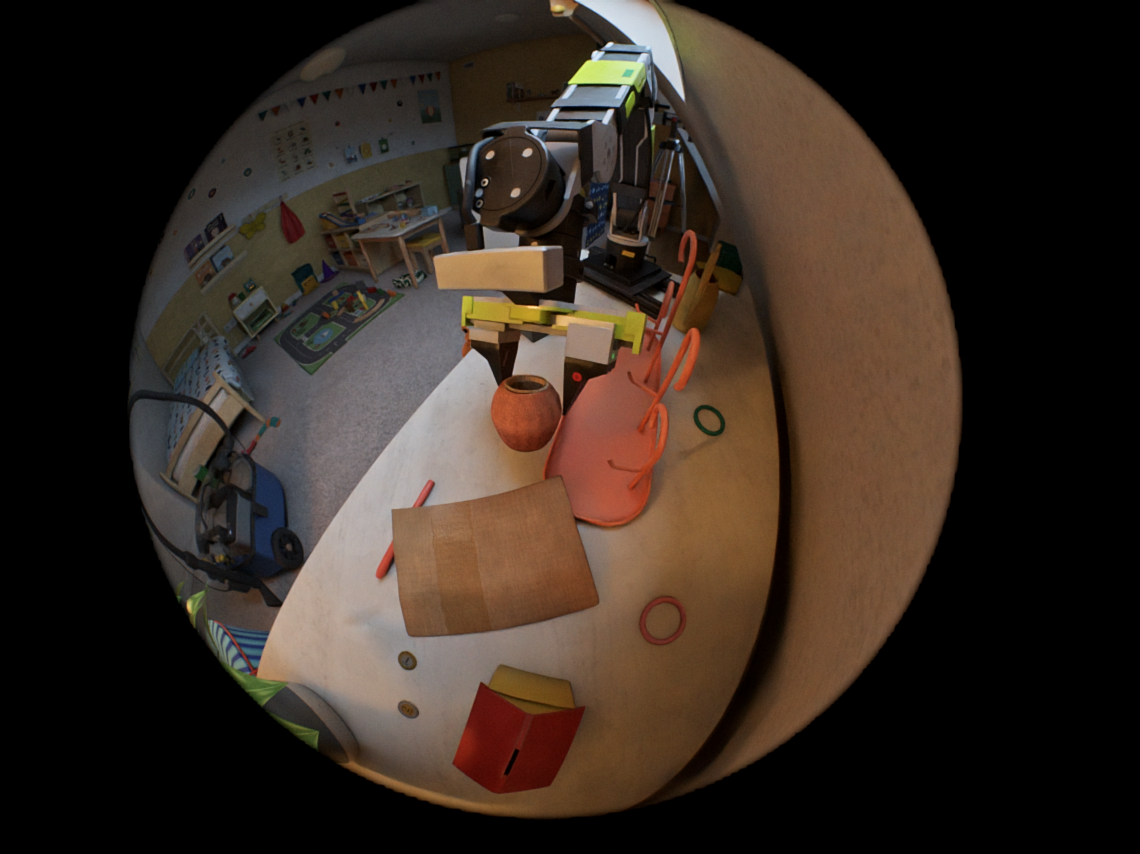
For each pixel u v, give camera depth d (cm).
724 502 27.0
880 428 5.8
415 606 20.1
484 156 12.1
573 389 22.2
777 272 26.4
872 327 5.8
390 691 13.9
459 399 37.2
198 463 58.1
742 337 46.7
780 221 16.3
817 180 5.8
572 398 22.7
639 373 39.5
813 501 17.6
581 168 13.3
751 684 15.3
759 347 45.0
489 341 23.9
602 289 55.0
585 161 13.2
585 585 21.9
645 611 20.2
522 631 19.9
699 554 23.6
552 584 22.1
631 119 23.3
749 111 7.9
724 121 15.4
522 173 11.7
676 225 264.7
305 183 141.5
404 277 179.0
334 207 189.0
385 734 9.4
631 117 23.0
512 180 12.1
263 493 60.5
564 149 13.4
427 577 22.2
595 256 56.1
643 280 51.9
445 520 26.2
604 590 22.3
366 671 14.8
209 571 23.9
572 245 18.7
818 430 17.6
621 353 42.3
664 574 22.8
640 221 41.7
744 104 7.7
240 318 128.8
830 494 12.7
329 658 14.5
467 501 27.9
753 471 29.1
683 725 11.1
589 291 55.1
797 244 14.0
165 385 61.7
